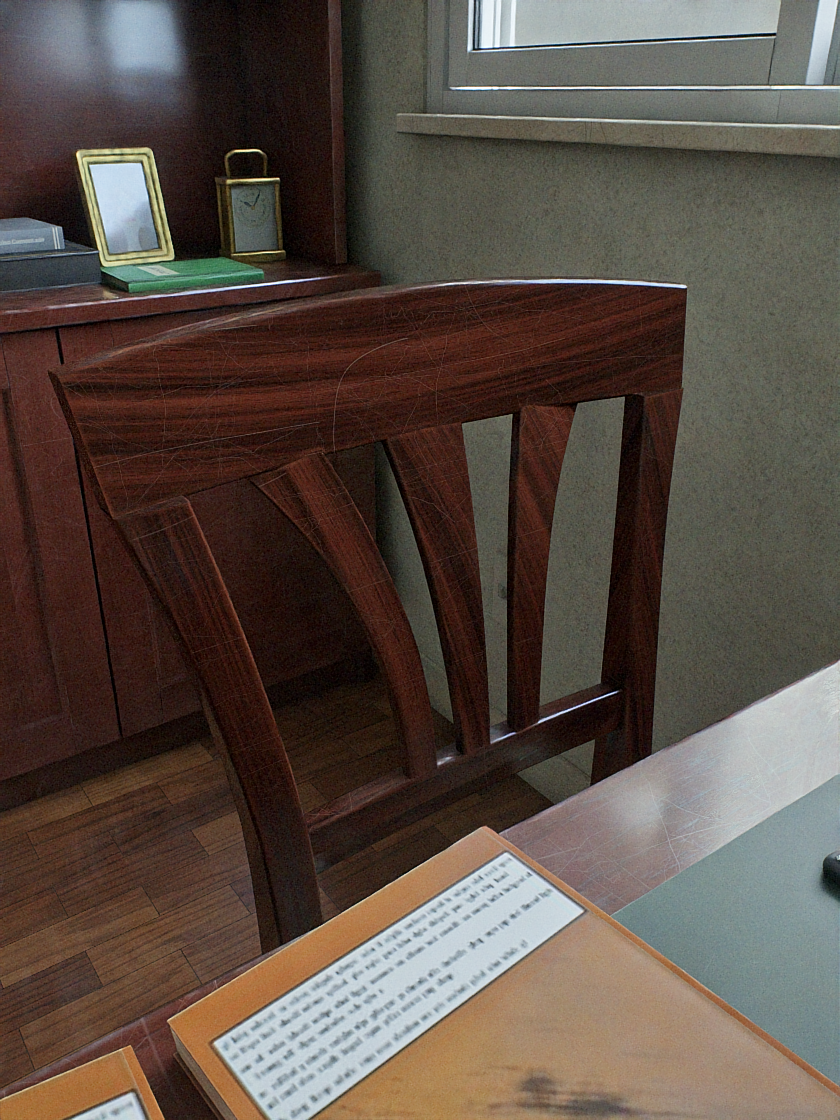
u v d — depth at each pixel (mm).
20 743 1459
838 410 981
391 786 690
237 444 589
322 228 1568
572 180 1197
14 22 1436
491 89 1309
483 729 728
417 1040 285
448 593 690
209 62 1618
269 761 612
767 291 1013
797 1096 270
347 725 1741
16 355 1253
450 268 1438
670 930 342
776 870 369
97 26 1502
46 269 1341
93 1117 262
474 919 327
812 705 470
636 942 318
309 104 1507
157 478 553
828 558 1034
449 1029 288
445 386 683
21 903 1354
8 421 1284
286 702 1792
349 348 633
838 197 925
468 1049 282
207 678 577
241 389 586
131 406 538
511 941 318
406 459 670
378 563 652
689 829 390
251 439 595
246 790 606
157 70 1575
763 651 1138
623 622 793
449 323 676
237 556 1566
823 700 474
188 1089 287
